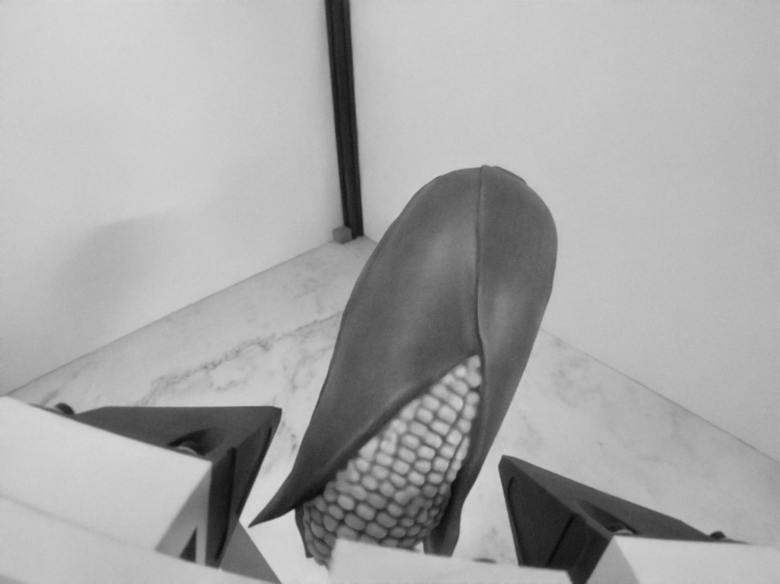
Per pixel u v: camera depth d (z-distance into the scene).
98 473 0.057
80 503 0.051
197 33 0.358
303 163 0.502
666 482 0.285
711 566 0.064
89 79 0.314
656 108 0.264
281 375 0.387
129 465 0.061
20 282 0.339
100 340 0.416
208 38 0.367
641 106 0.271
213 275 0.482
